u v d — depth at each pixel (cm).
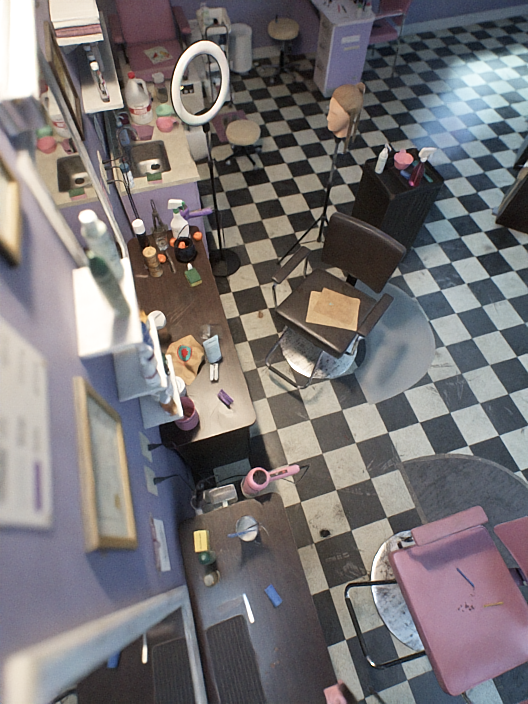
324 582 213.4
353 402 265.1
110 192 215.0
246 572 145.6
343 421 258.5
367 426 256.8
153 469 139.2
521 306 304.1
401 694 190.7
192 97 392.9
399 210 258.2
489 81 464.2
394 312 299.9
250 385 271.2
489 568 167.7
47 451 61.9
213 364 188.4
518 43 507.8
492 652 153.6
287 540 150.9
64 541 60.2
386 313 299.4
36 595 49.5
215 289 210.5
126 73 394.7
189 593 142.3
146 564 100.0
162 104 279.0
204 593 142.3
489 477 239.7
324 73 420.6
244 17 451.2
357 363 279.6
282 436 253.6
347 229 225.4
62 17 167.0
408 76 470.3
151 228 237.0
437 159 392.9
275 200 362.8
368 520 228.8
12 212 69.1
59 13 168.7
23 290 69.2
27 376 61.7
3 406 52.6
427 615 159.6
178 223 216.9
